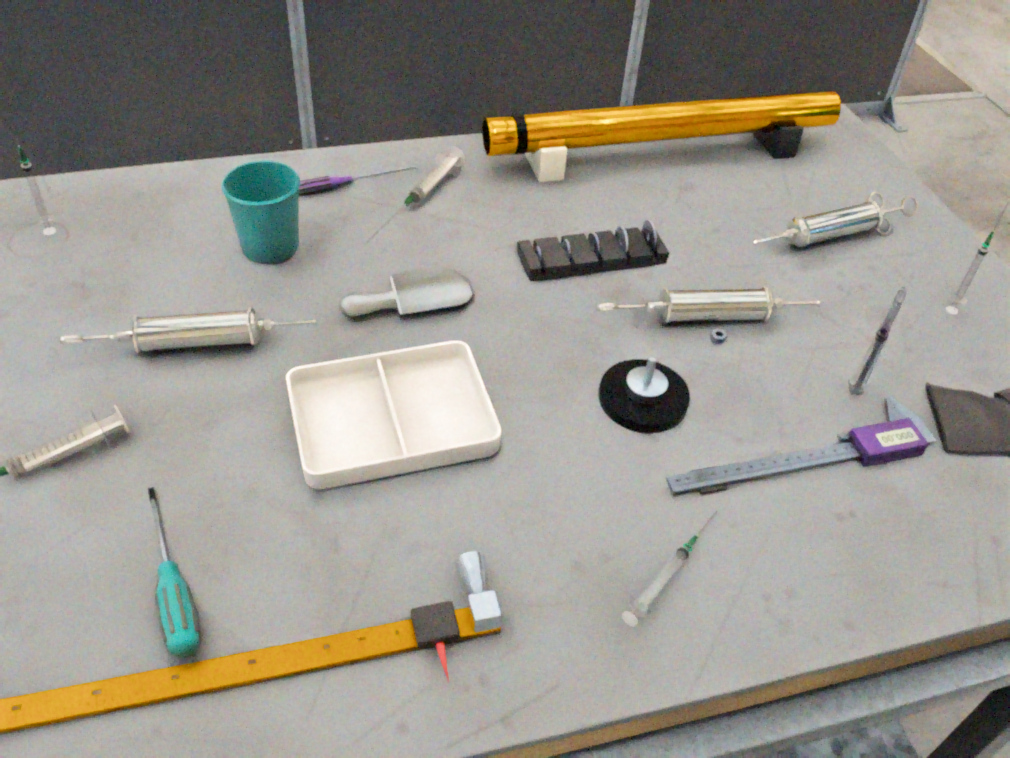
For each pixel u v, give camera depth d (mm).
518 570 674
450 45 2421
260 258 898
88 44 2168
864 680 685
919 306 920
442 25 2375
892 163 1114
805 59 2747
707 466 755
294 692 598
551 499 722
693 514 720
